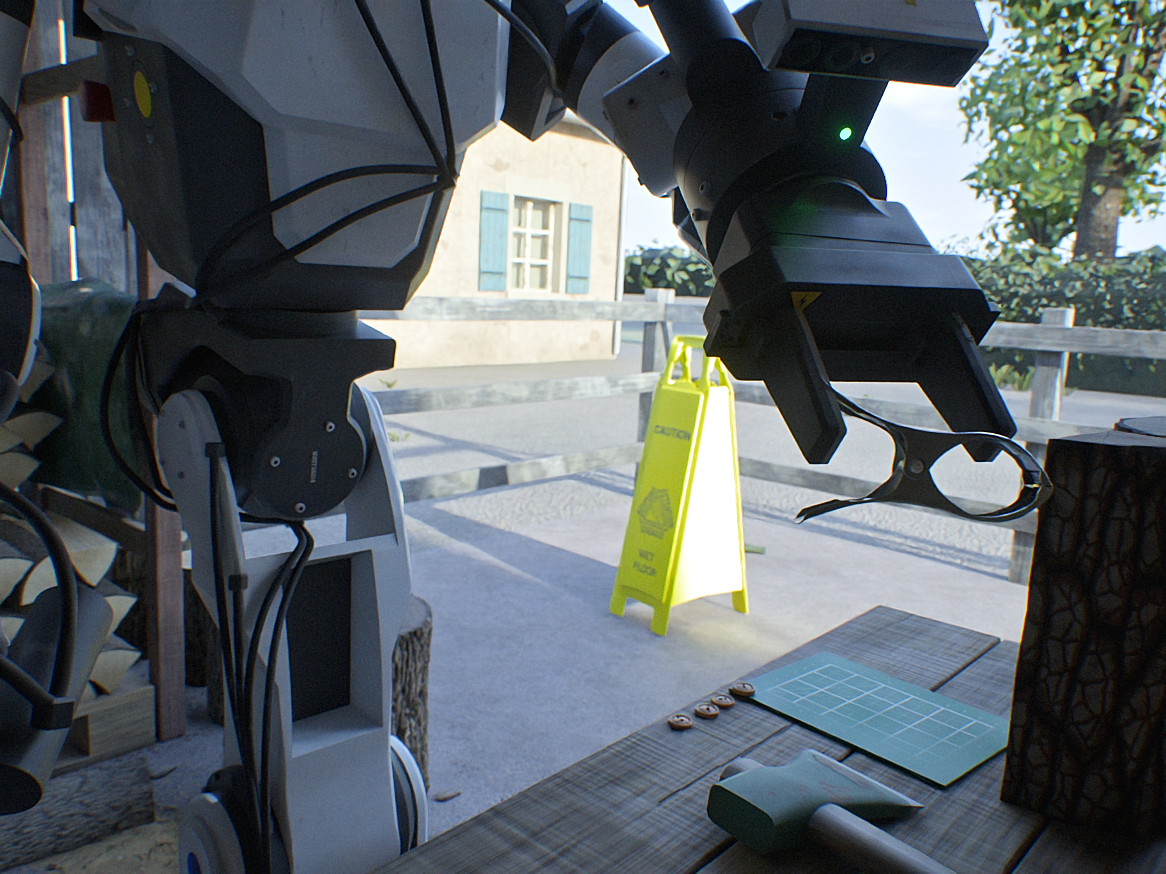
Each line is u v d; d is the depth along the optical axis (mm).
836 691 748
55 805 1802
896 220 411
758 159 411
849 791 572
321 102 631
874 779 622
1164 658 554
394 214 710
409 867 507
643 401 4902
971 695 762
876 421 354
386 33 644
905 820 576
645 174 512
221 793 787
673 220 786
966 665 830
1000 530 4686
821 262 374
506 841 534
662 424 3121
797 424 355
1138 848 560
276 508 766
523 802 574
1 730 367
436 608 3181
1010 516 341
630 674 2719
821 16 357
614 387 4573
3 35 554
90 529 2187
